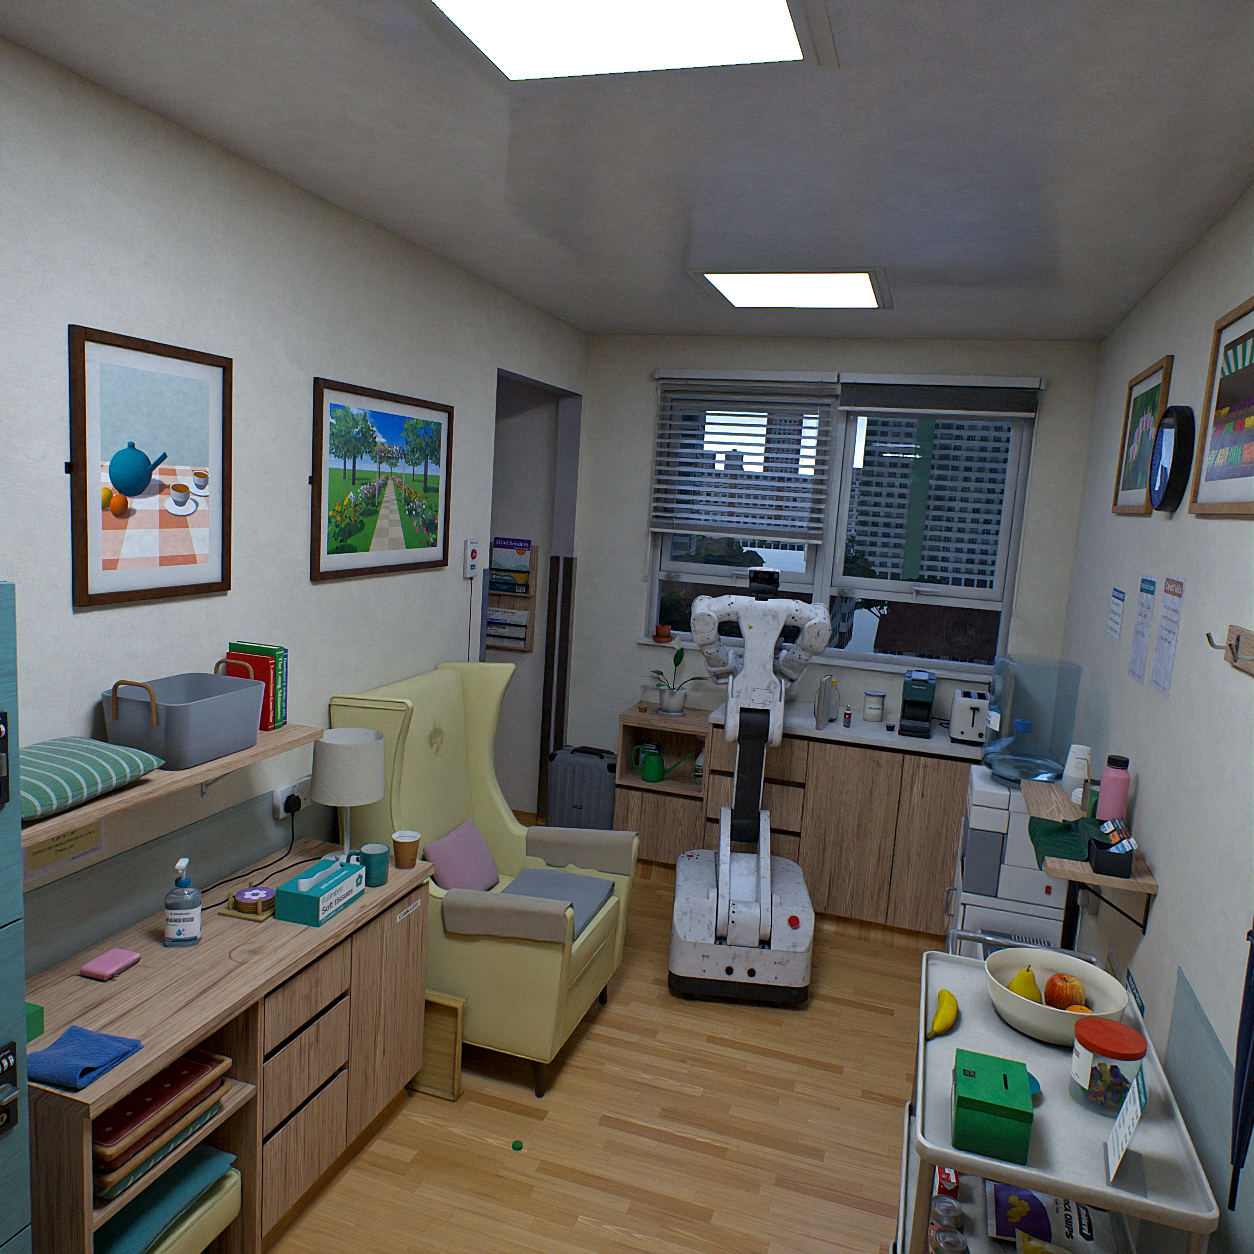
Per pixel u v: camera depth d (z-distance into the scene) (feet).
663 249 9.818
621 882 11.100
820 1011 11.581
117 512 6.911
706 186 7.733
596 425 15.652
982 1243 5.881
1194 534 7.408
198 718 6.811
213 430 7.733
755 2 4.791
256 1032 6.871
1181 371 8.411
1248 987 4.757
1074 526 13.642
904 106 5.949
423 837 10.373
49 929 6.759
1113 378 11.944
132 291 6.874
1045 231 8.350
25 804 5.520
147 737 6.744
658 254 10.037
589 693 16.222
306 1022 7.628
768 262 10.072
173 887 7.873
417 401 10.576
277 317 8.362
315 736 8.037
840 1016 11.497
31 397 6.205
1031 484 13.752
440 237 9.922
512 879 11.336
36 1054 5.677
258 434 8.286
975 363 13.799
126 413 6.896
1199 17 4.689
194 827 8.025
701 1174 8.666
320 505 9.113
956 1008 6.151
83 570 6.645
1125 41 4.969
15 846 4.740
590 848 11.192
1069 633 13.290
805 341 14.490
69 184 6.307
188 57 5.915
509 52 5.525
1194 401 7.849
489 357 12.243
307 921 7.668
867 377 14.075
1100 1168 4.861
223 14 5.320
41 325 6.220
